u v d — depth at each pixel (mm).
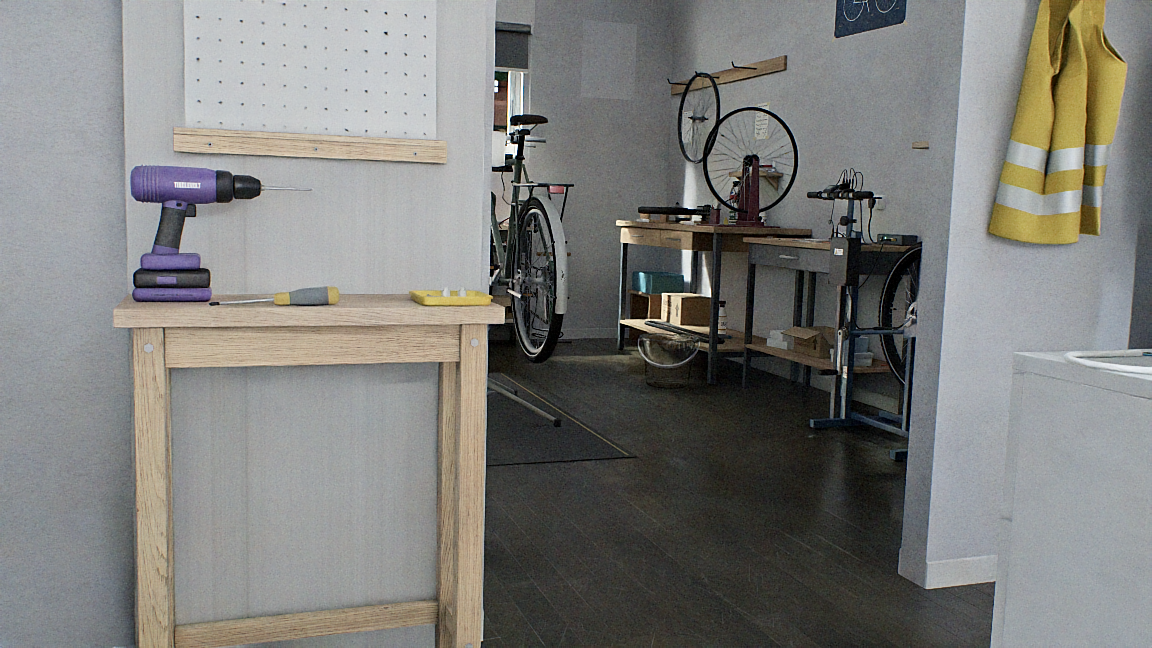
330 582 1958
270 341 1662
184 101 1773
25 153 1789
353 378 1927
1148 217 2664
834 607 2420
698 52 6789
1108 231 2625
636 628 2265
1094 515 953
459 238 1962
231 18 1771
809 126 5511
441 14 1901
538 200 3930
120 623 1935
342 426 1930
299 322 1638
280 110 1809
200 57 1759
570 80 6958
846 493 3411
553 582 2526
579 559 2699
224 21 1768
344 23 1835
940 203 2491
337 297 1676
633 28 7064
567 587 2496
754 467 3720
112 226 1849
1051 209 2424
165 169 1653
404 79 1878
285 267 1862
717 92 6223
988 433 2573
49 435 1855
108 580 1918
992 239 2506
